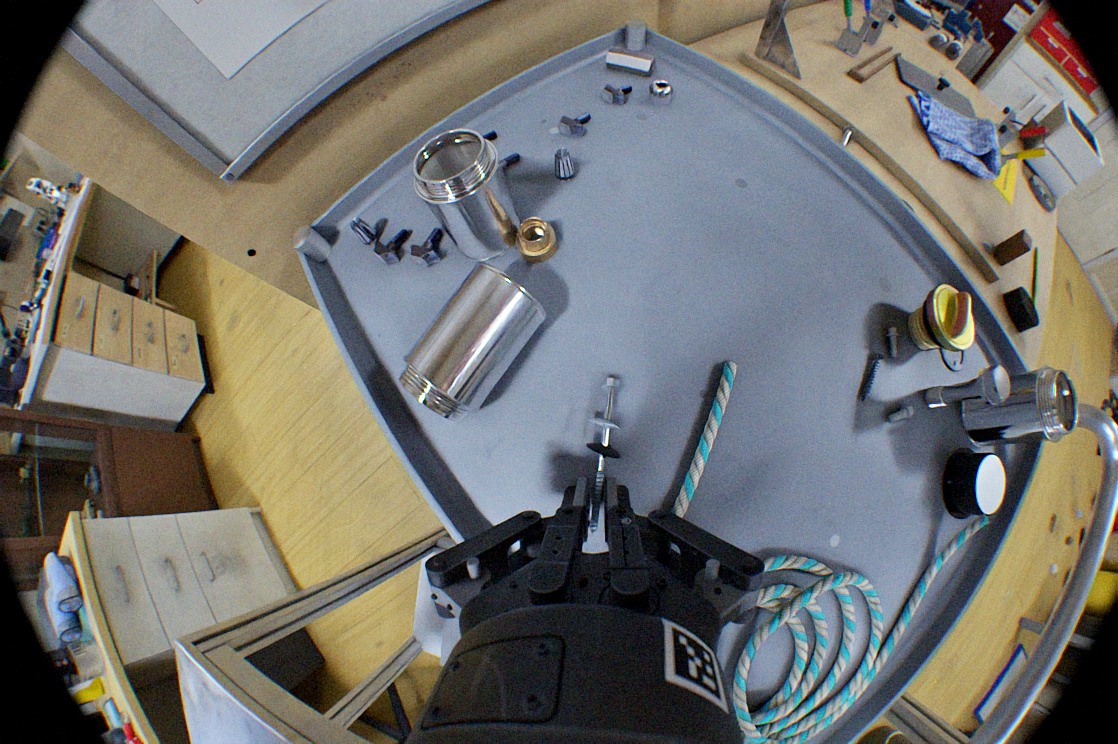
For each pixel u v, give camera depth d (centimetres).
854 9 42.6
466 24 22.3
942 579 14.9
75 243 59.4
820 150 24.2
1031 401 11.4
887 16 29.2
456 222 19.8
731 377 20.0
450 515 18.8
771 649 16.0
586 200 25.2
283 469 106.2
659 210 24.4
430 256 24.2
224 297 132.9
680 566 12.2
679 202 24.4
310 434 108.5
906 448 18.0
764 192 24.0
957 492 15.5
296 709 18.9
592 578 10.4
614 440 20.7
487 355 18.0
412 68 23.0
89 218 84.2
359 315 24.8
